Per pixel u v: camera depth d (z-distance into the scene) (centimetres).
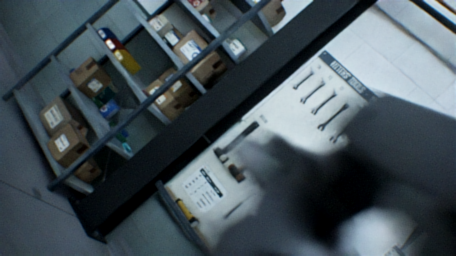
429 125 8.2
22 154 335.9
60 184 331.7
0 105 365.2
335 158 10.9
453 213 6.3
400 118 9.1
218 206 326.0
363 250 11.1
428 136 8.0
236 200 323.3
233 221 9.2
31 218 281.4
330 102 326.4
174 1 405.9
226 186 329.4
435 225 7.0
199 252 9.1
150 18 404.6
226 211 322.8
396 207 7.1
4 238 242.1
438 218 7.0
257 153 13.1
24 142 354.3
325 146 11.7
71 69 396.6
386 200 10.8
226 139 342.4
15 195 284.8
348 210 11.0
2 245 236.1
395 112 9.4
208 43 358.8
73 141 339.7
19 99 371.1
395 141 8.6
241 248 8.4
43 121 372.5
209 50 327.4
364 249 11.2
